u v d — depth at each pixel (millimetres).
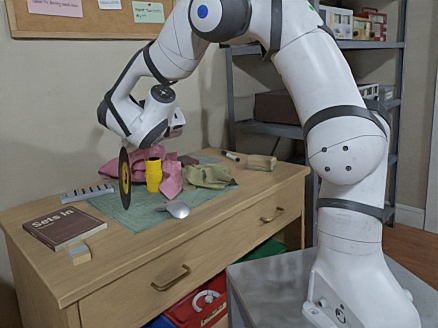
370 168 451
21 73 944
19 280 888
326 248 576
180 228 763
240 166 1193
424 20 1968
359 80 2313
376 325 494
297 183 1111
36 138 991
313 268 601
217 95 1532
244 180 1049
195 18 565
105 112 819
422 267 1795
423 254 1909
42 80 986
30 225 793
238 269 748
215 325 991
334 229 555
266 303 636
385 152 556
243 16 549
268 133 1423
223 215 830
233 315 756
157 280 714
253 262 770
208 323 966
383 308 507
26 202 989
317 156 475
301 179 1128
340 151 450
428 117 2045
